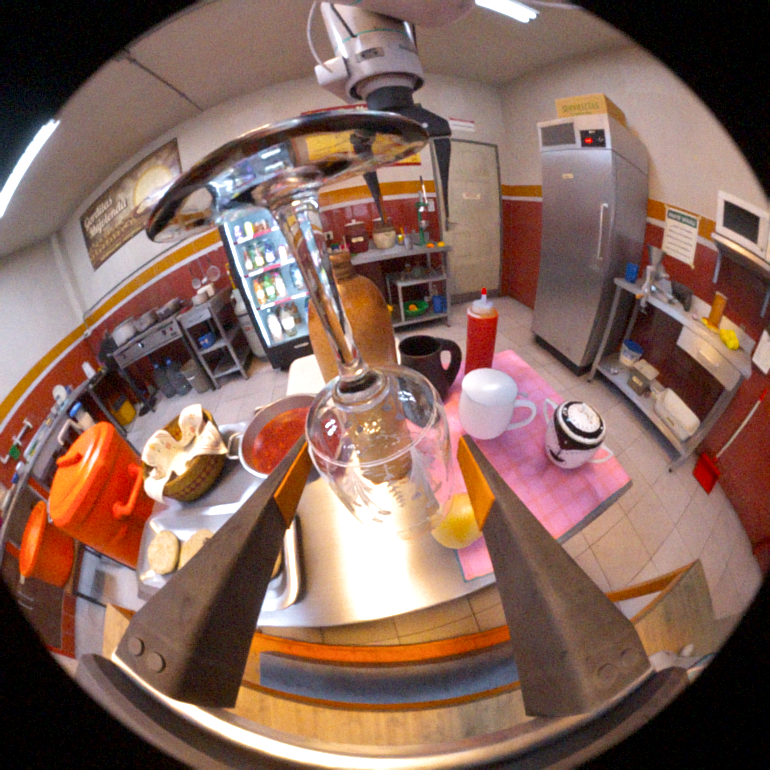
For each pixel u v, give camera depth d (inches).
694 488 22.19
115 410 72.68
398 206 80.88
